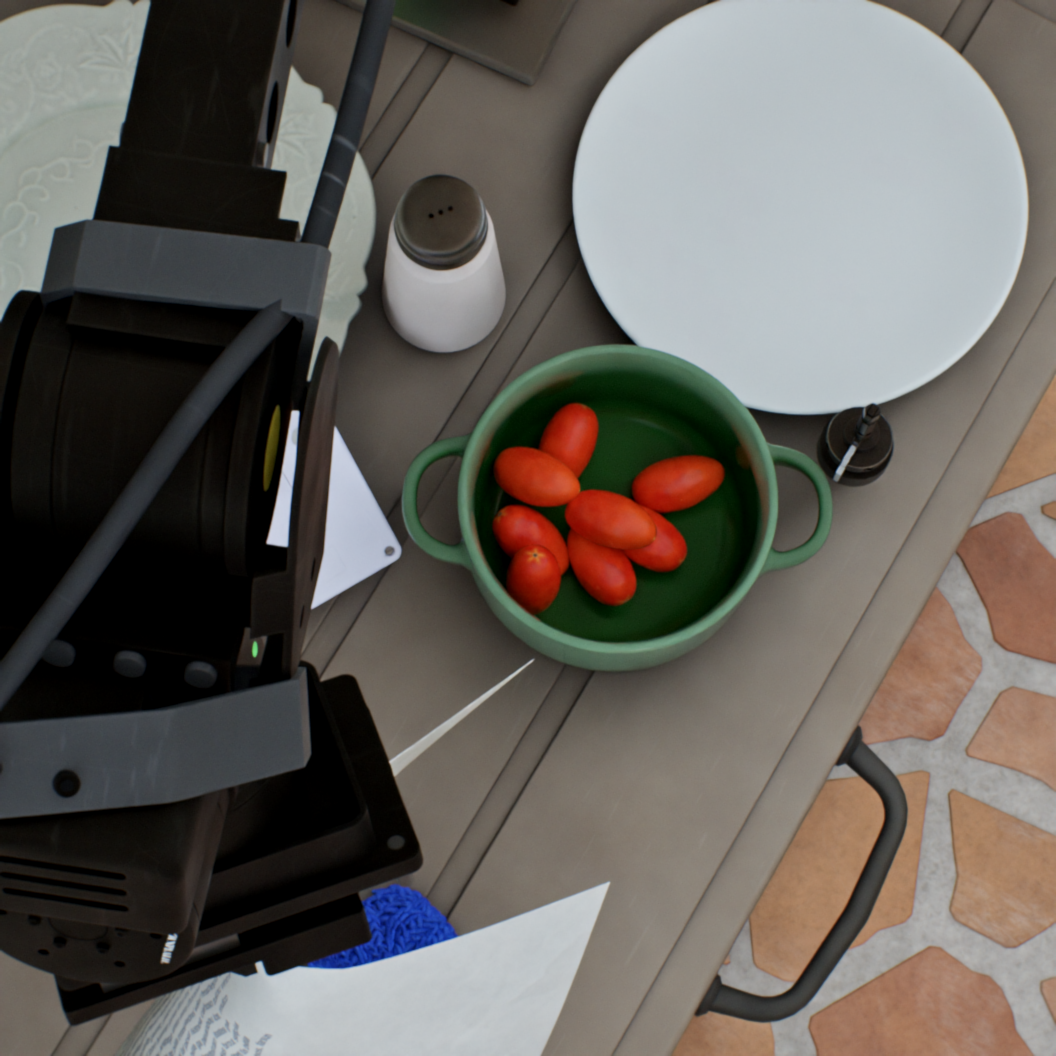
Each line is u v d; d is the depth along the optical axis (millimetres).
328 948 767
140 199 626
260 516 637
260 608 630
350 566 1201
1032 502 1818
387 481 1230
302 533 626
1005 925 1744
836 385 1229
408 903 1177
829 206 1261
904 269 1253
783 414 1242
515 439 1220
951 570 1805
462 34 1277
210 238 615
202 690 646
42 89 1257
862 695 1212
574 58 1285
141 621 643
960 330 1234
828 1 1272
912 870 1752
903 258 1255
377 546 1203
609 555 1195
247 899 744
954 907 1746
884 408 1243
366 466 1232
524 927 845
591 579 1195
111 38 1259
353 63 628
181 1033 884
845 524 1229
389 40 1286
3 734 613
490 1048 901
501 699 1206
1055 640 1792
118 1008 754
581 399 1222
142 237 616
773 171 1265
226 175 629
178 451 601
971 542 1809
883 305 1248
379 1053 860
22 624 640
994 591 1800
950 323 1238
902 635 1220
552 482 1182
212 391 600
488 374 1247
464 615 1215
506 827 1191
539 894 1184
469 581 1219
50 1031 1165
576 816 1193
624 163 1258
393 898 1177
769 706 1207
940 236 1256
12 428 624
